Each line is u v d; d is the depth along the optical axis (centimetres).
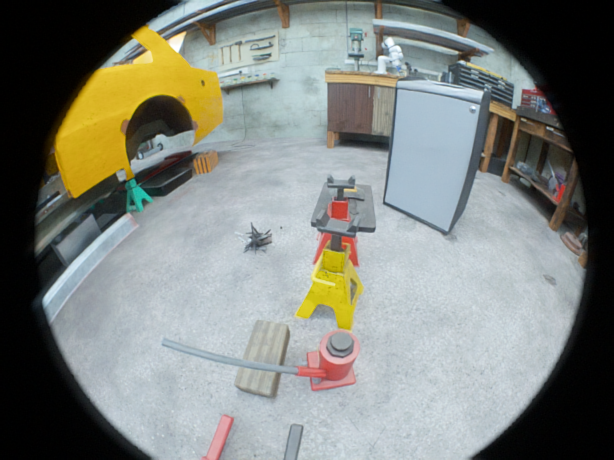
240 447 30.3
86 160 60.3
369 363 49.4
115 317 55.3
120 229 95.1
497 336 48.4
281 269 79.0
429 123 74.8
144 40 63.4
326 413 38.9
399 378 44.8
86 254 72.5
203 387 42.4
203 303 65.4
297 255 85.1
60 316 46.9
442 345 50.7
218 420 35.5
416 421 34.1
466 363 44.2
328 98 187.2
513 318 52.0
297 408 40.1
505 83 123.8
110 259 81.5
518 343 43.6
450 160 75.9
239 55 209.6
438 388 40.3
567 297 50.1
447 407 35.1
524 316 51.2
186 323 58.4
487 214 112.2
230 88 248.7
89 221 83.3
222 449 26.2
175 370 44.9
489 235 93.5
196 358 49.2
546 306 51.1
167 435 28.4
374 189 134.8
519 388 31.1
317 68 215.7
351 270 59.2
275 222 104.4
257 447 30.9
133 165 266.2
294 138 277.5
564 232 95.3
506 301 58.7
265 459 28.4
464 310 59.4
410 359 48.9
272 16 168.7
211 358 29.5
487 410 30.3
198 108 135.5
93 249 76.6
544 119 83.6
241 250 87.8
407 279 73.1
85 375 32.7
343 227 47.8
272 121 275.0
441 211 90.3
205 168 171.2
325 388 43.1
